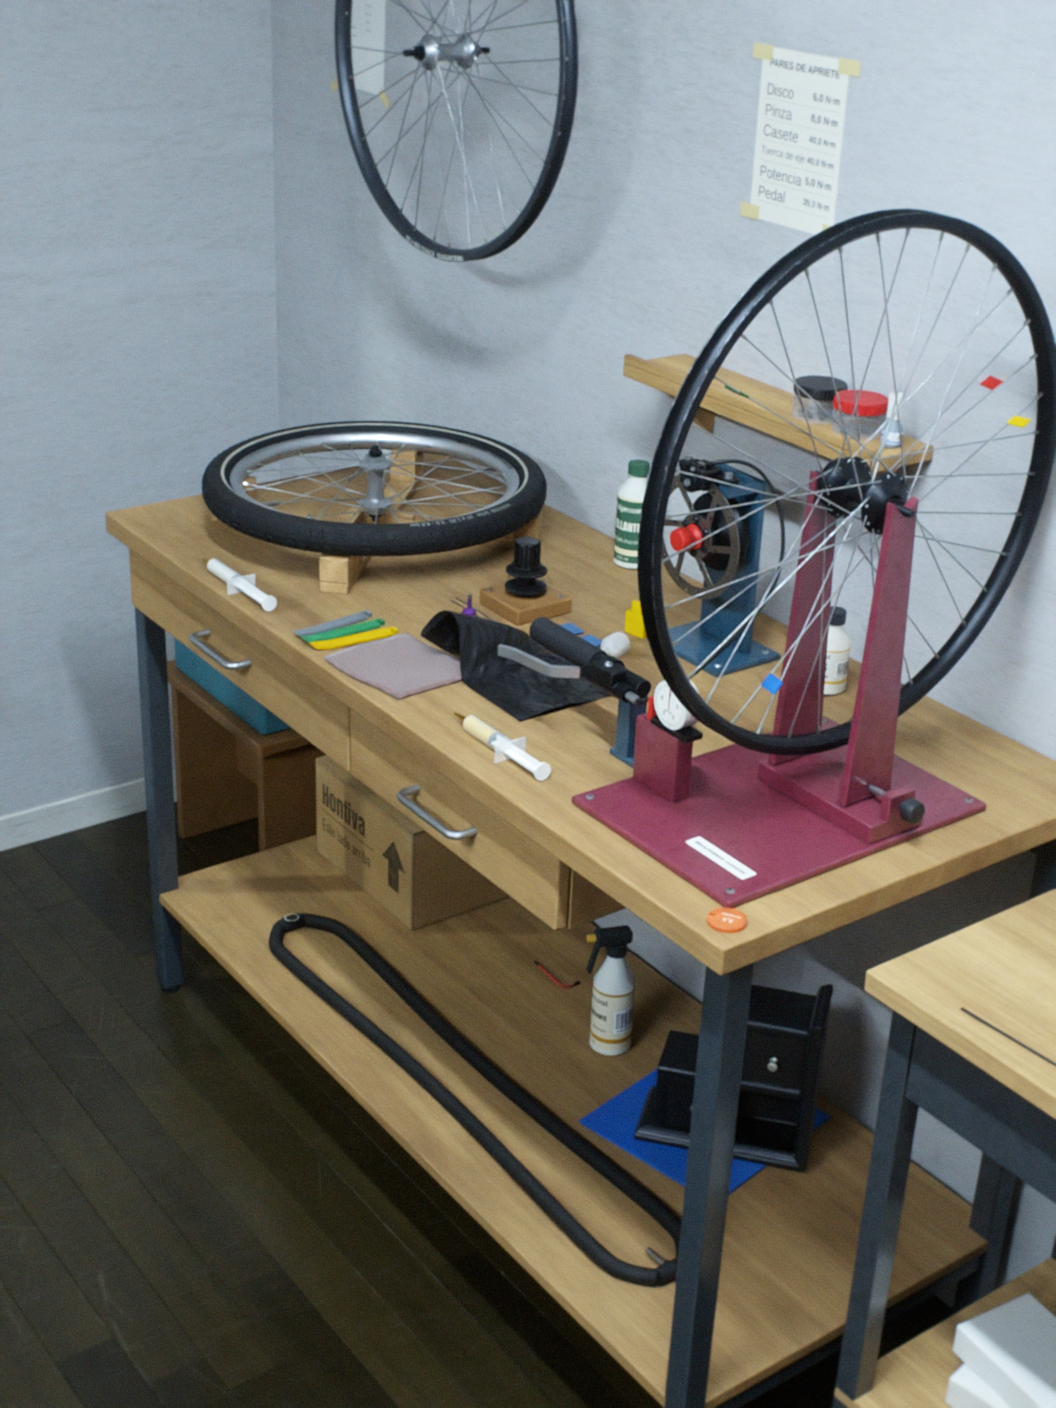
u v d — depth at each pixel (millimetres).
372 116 3067
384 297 3165
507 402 2942
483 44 2778
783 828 2001
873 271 2254
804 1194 2466
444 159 2929
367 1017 2786
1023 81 2012
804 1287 2310
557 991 2865
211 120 3262
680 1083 2513
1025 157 2034
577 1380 2423
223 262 3380
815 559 1991
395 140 3028
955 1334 2192
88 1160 2773
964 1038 1778
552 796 2067
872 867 1954
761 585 2553
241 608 2502
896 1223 1999
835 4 2203
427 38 2569
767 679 1926
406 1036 2747
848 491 1918
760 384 2443
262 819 3303
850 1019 2611
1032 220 2046
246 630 2502
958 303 2159
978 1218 2400
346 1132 2856
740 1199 2453
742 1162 2514
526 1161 2506
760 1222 2414
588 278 2705
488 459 2841
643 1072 2691
